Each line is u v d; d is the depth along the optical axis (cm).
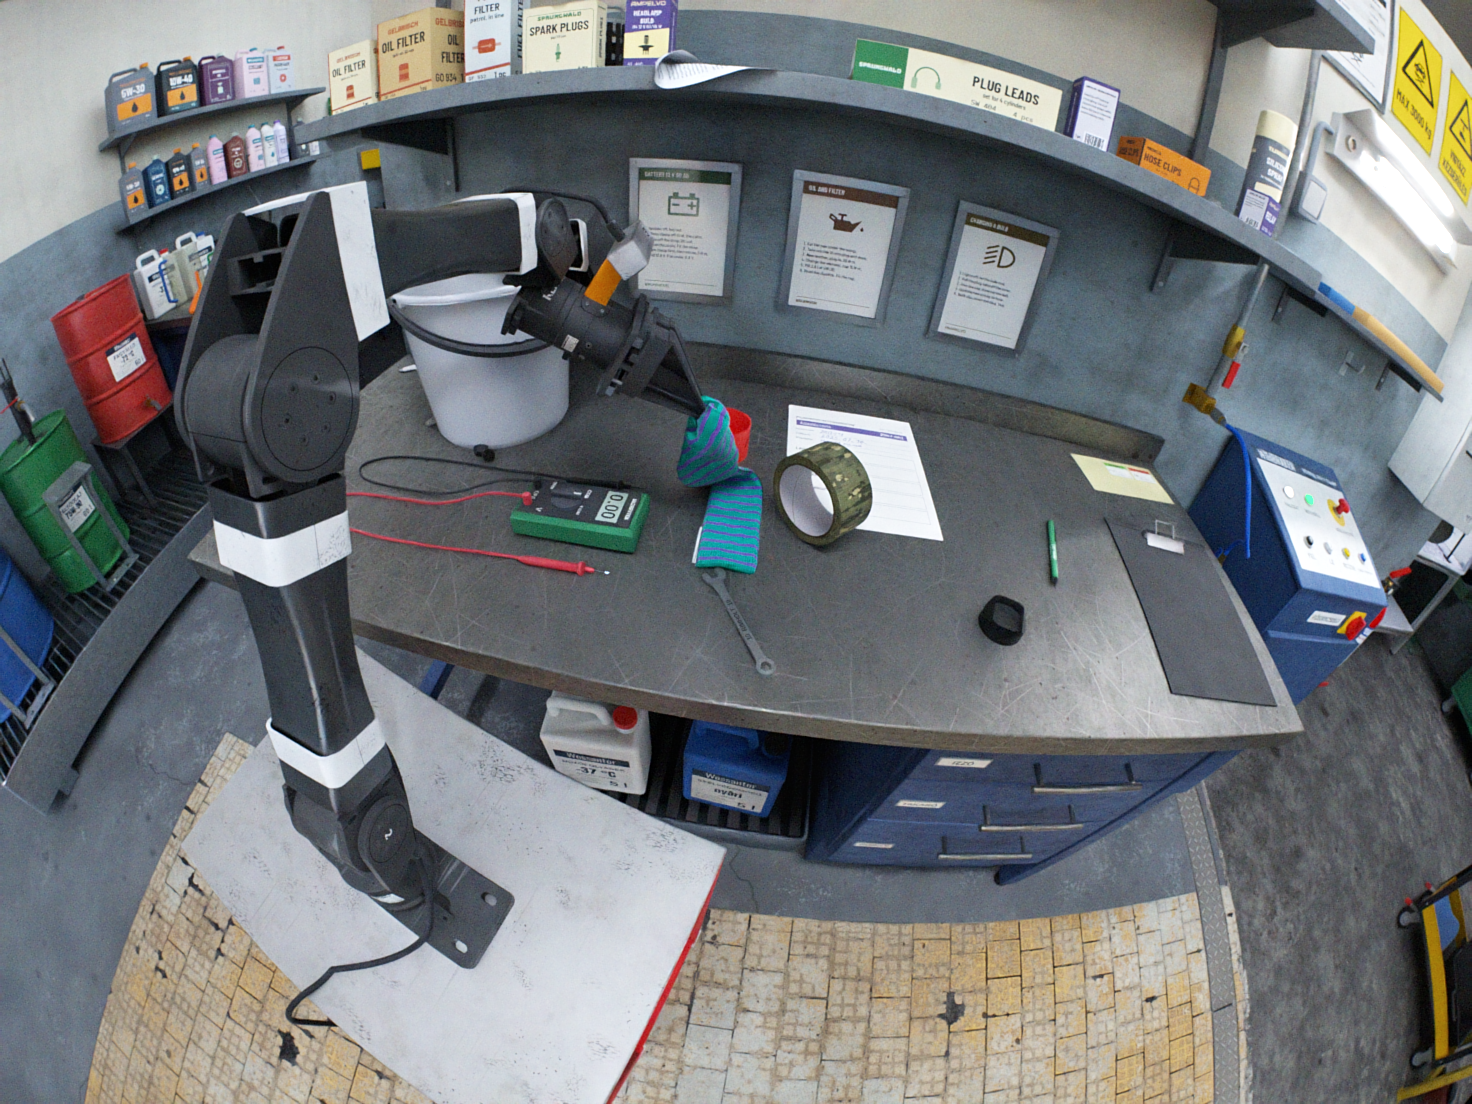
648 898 35.1
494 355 60.3
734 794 101.2
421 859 29.9
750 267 81.3
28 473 73.7
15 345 72.1
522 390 68.3
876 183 68.3
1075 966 84.4
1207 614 56.8
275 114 167.6
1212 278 63.2
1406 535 78.0
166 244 137.0
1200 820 108.6
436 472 68.2
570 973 29.8
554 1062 24.3
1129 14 40.0
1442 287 36.6
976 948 91.8
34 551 95.3
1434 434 51.4
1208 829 105.8
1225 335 68.7
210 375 15.4
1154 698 47.2
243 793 34.1
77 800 72.0
